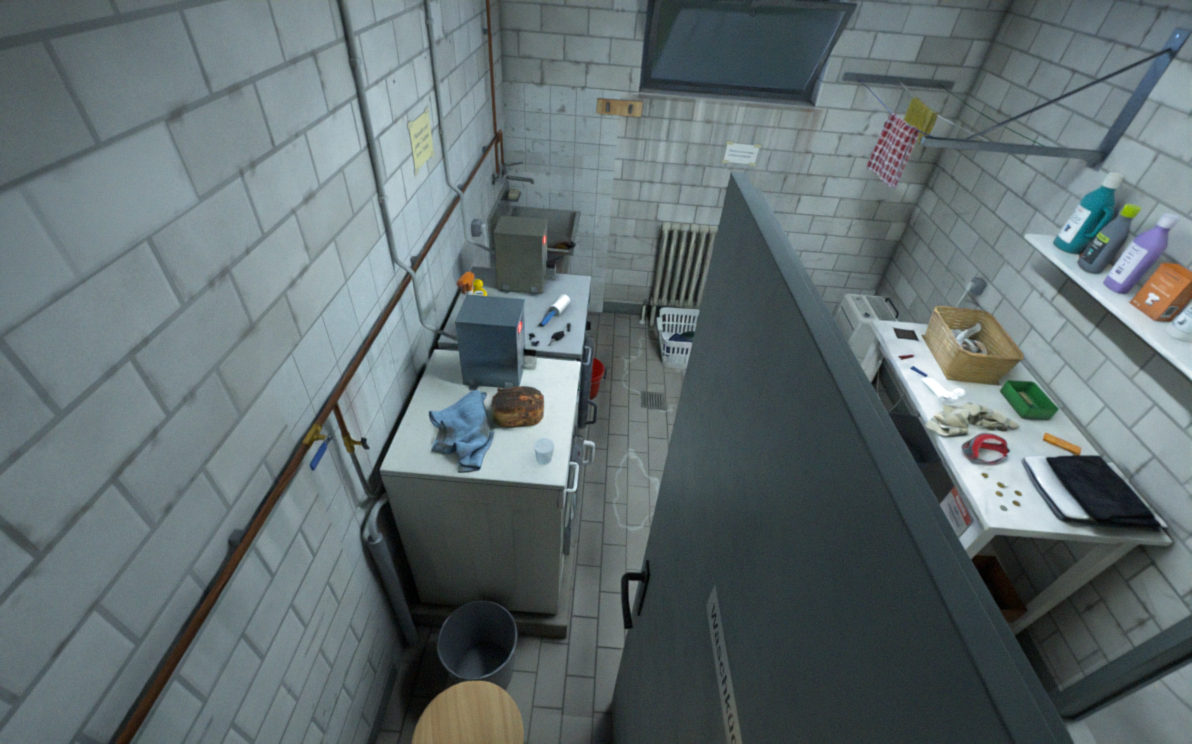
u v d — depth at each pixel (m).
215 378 0.961
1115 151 2.066
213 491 0.981
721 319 0.758
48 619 0.695
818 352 0.449
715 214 3.506
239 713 1.114
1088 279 1.940
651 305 3.871
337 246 1.354
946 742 0.278
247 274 1.023
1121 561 1.910
